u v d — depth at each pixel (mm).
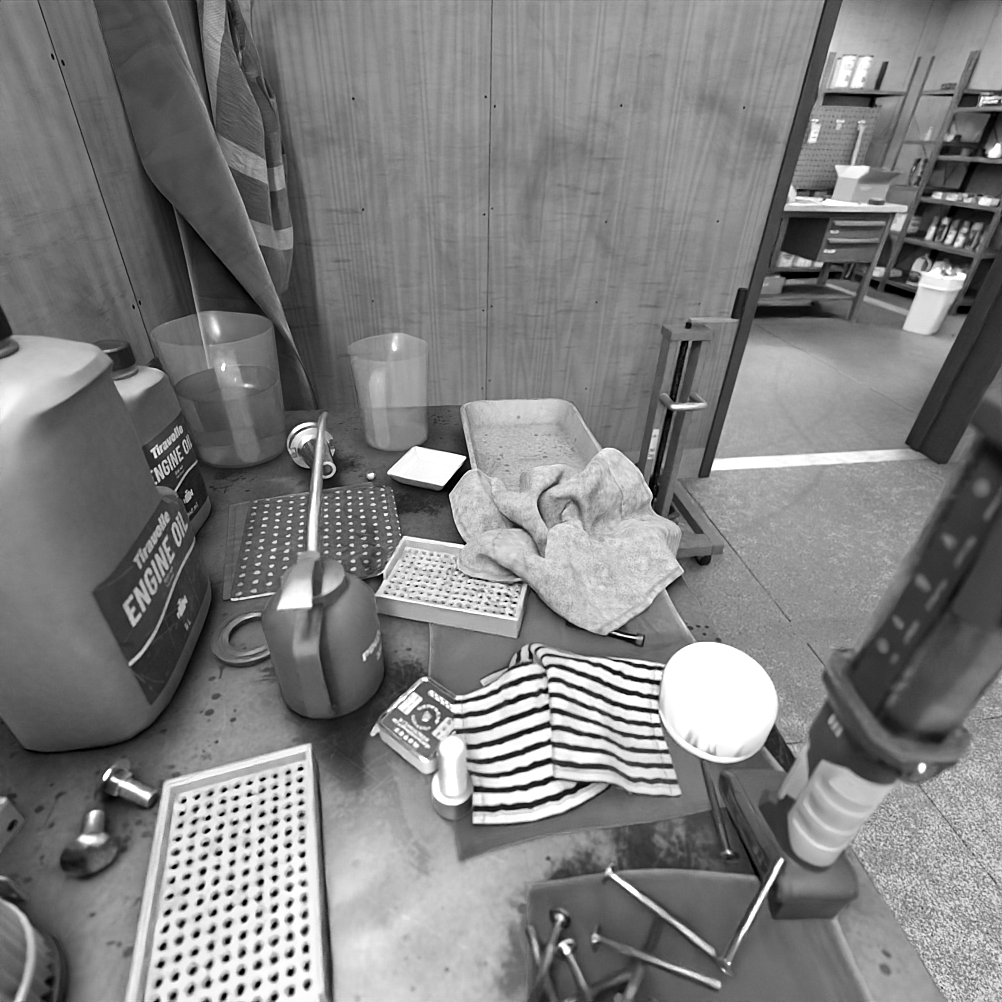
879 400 3364
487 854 379
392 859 375
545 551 581
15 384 331
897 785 1354
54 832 383
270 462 809
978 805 1318
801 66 1720
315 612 410
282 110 1598
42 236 663
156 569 451
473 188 1777
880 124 5856
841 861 342
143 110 880
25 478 322
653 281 2026
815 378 3646
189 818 381
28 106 652
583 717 435
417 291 1928
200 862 359
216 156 942
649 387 2264
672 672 448
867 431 3000
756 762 438
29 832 383
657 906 345
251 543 647
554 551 555
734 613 1829
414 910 351
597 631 529
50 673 383
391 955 331
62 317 692
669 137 1776
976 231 4917
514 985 321
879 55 5507
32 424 325
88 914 344
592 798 410
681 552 1893
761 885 334
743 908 355
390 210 1778
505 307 2001
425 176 1740
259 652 510
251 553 632
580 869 372
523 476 691
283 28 1501
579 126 1724
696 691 426
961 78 4837
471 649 526
